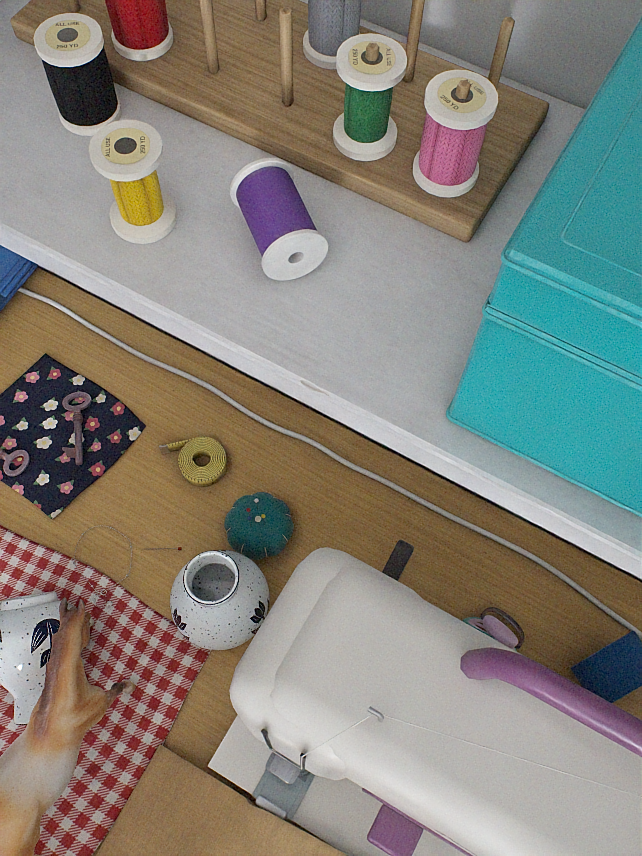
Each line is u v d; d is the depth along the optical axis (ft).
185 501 2.569
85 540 2.508
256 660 1.479
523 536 2.543
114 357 2.789
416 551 2.515
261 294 1.179
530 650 2.393
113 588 2.440
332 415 1.149
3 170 1.268
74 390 2.724
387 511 2.569
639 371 0.812
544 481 1.062
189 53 1.332
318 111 1.283
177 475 2.607
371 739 1.403
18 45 1.387
